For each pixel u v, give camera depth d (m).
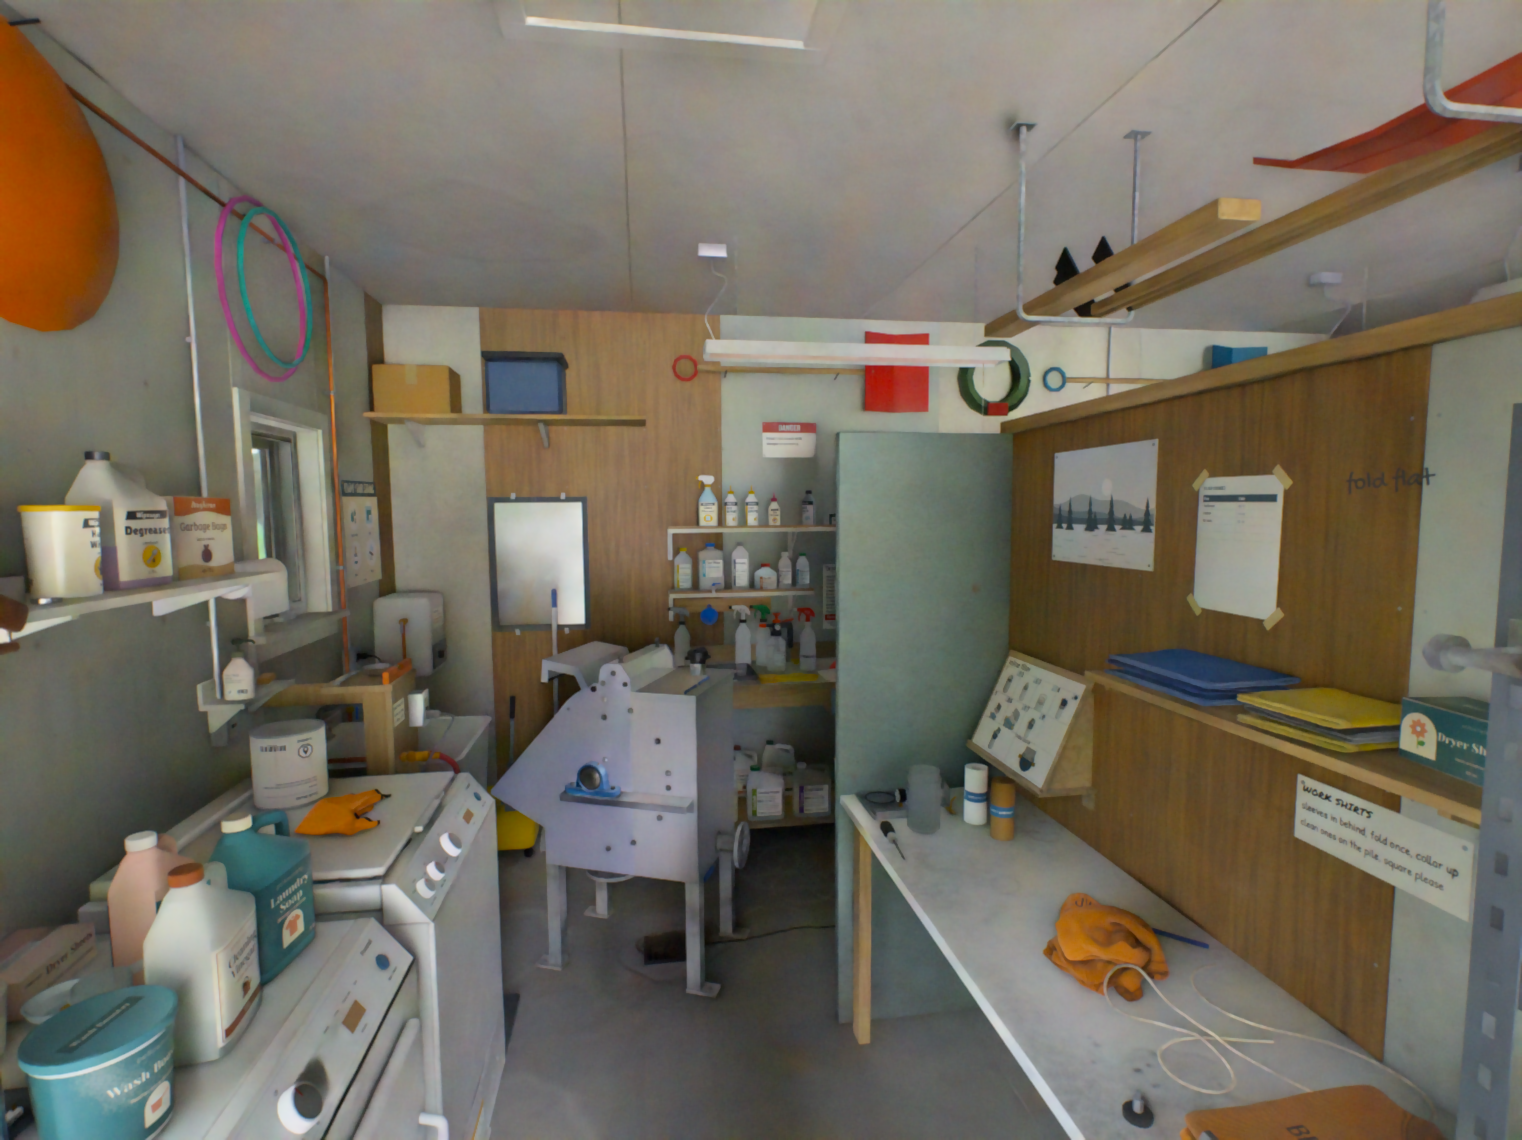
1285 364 1.376
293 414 2.703
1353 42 1.684
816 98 1.894
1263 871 1.480
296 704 2.431
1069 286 1.880
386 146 2.124
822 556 4.160
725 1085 2.252
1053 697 2.115
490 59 1.721
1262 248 1.563
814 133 2.070
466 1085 1.824
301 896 1.315
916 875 1.886
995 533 2.454
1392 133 1.086
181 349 2.075
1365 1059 1.245
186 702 2.064
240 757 2.333
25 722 1.526
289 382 2.713
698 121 2.001
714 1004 2.623
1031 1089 2.227
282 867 1.263
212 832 1.770
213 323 2.235
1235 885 1.551
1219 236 1.492
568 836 2.771
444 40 1.651
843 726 2.430
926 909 1.725
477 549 3.878
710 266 3.183
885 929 2.513
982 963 1.517
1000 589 2.473
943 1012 2.572
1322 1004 1.356
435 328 3.757
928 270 3.259
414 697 2.430
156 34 1.622
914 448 2.388
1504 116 1.010
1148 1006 1.382
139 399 1.896
